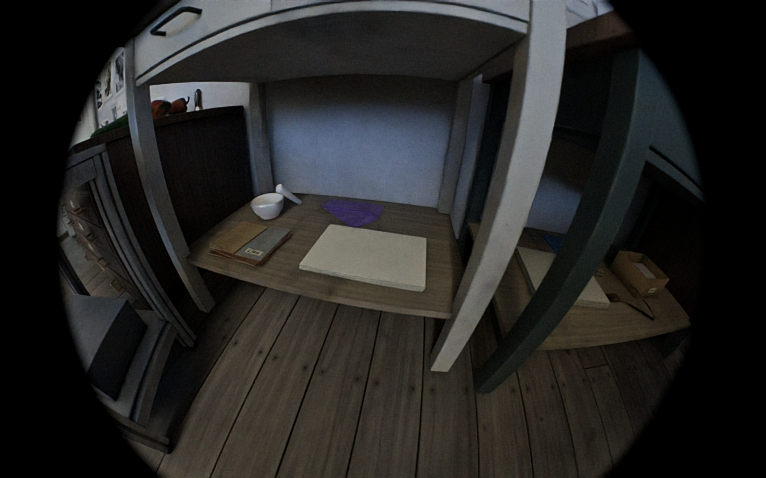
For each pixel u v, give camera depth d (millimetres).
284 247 572
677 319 321
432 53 326
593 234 201
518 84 201
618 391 352
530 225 884
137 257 300
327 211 772
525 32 155
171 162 492
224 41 196
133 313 301
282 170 927
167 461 184
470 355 558
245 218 698
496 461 297
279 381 453
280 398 416
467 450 331
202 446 257
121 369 214
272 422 361
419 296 457
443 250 610
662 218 549
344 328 620
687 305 342
